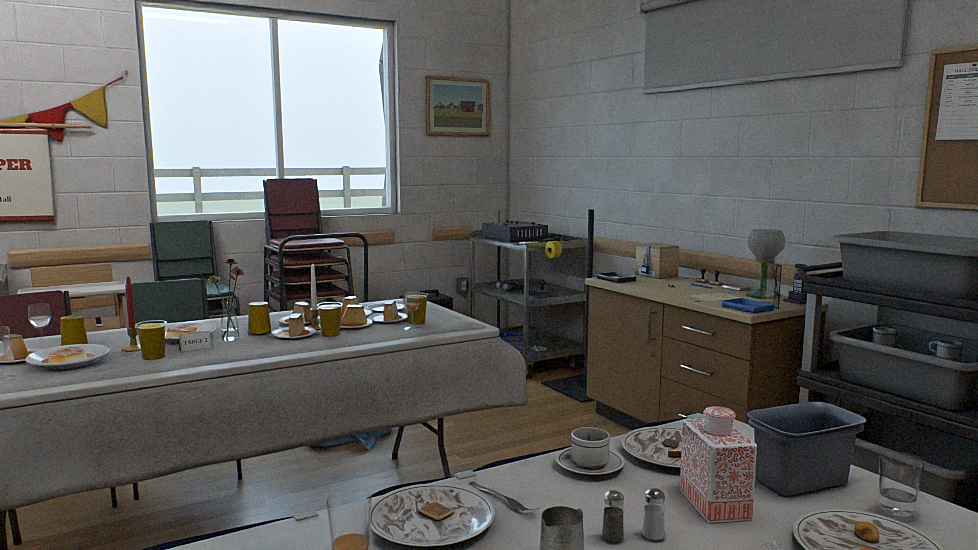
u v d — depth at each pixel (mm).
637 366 3539
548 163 5008
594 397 3855
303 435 2393
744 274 3623
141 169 4185
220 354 2384
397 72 4896
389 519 1291
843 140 3125
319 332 2701
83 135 4013
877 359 2622
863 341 2644
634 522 1298
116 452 2104
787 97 3344
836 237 2694
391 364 2529
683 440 1400
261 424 2315
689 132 3876
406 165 5025
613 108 4383
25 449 1983
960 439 2718
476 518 1290
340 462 3325
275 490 3046
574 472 1504
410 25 4892
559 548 1121
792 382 3113
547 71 4928
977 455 2666
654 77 4041
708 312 3091
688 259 3933
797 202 3346
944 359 2409
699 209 3862
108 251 4141
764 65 3416
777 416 1477
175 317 3389
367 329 2748
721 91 3669
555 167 4942
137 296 3325
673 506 1358
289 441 2371
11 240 3912
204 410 2215
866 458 2693
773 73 3378
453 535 1237
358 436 3596
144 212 4225
